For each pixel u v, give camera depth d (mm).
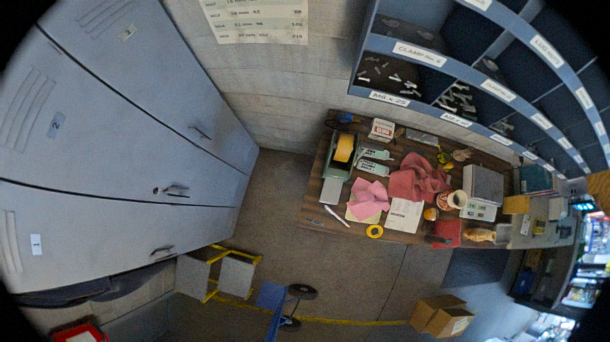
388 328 1334
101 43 168
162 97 471
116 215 395
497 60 260
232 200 1349
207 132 812
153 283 1040
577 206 502
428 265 1492
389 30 270
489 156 798
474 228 667
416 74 419
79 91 189
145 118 437
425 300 1341
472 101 406
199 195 887
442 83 305
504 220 714
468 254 1485
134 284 755
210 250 1549
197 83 608
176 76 485
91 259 277
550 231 646
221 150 1001
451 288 1411
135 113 392
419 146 807
